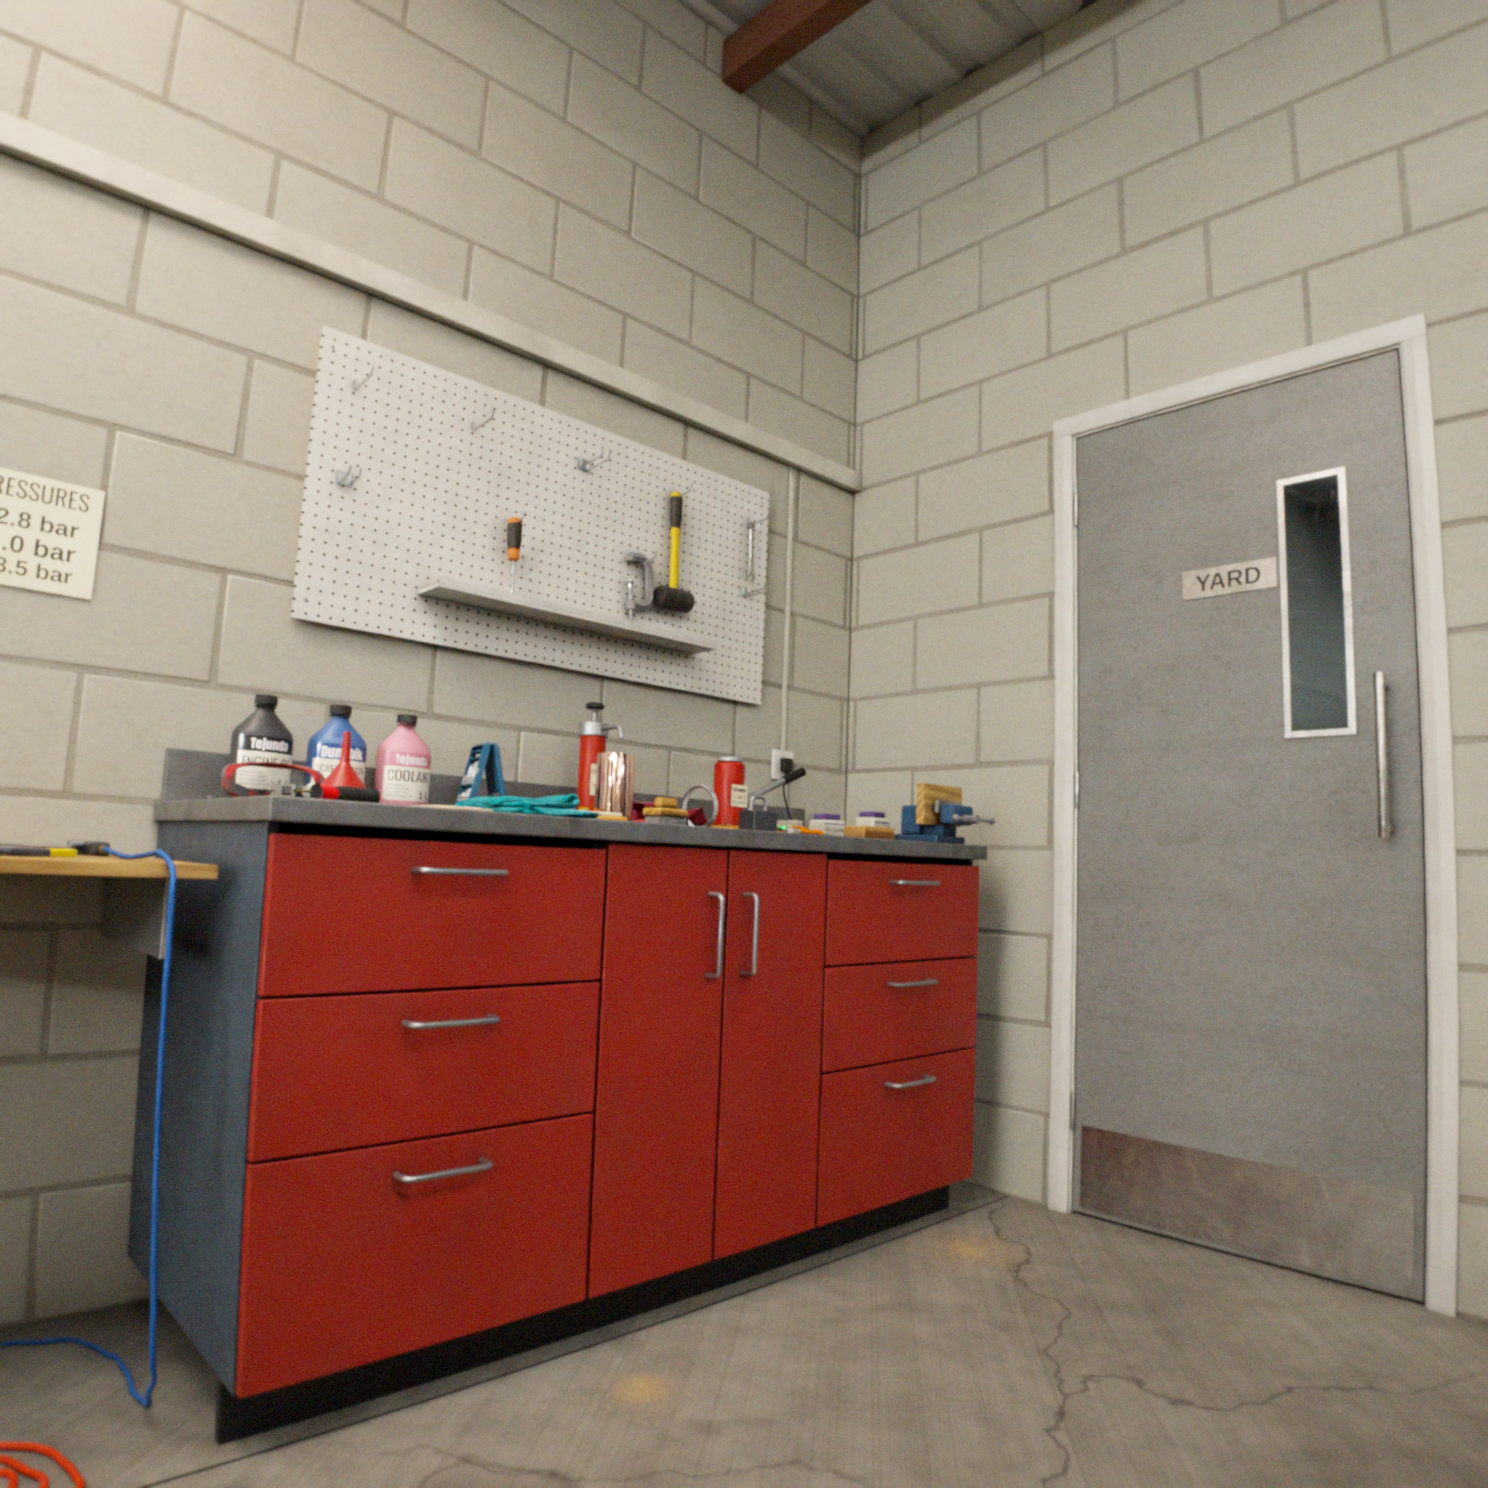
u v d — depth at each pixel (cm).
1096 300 268.2
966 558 290.9
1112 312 264.4
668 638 252.7
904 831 254.8
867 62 306.5
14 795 166.3
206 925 154.2
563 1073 166.8
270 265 200.5
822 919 212.3
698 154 285.8
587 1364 163.1
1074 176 276.6
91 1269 169.0
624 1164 174.2
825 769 308.7
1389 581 210.2
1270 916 221.0
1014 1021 264.3
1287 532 226.3
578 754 246.9
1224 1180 221.3
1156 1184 232.2
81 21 176.7
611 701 254.6
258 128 199.5
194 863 147.2
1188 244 250.4
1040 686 269.3
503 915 160.9
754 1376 161.5
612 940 175.2
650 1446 139.8
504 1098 159.0
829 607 313.9
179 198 185.7
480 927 158.0
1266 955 220.7
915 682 299.7
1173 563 245.9
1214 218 246.0
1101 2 275.0
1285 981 217.2
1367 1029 204.3
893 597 308.9
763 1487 131.0
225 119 194.9
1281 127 235.1
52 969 168.7
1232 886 227.8
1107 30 272.8
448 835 194.0
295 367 203.6
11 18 168.5
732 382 290.3
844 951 216.6
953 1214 244.1
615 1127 173.4
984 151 300.6
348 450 208.1
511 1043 160.5
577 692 247.7
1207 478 241.6
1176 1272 209.1
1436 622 201.6
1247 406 236.0
